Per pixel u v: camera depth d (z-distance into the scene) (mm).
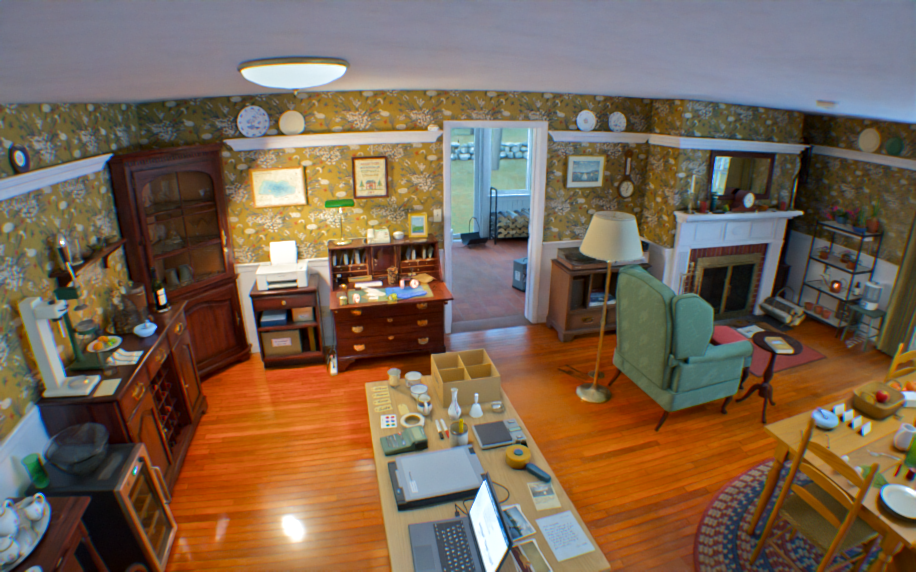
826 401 3434
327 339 4460
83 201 2576
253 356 4242
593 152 4523
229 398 3583
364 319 3926
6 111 1806
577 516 1660
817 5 557
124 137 3178
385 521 1641
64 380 2024
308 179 3949
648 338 3166
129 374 2201
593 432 3256
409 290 3805
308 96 3725
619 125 4483
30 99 1799
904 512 1446
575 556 1486
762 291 5018
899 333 3927
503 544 1346
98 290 2716
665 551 2254
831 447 1904
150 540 2154
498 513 1432
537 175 4504
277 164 3841
